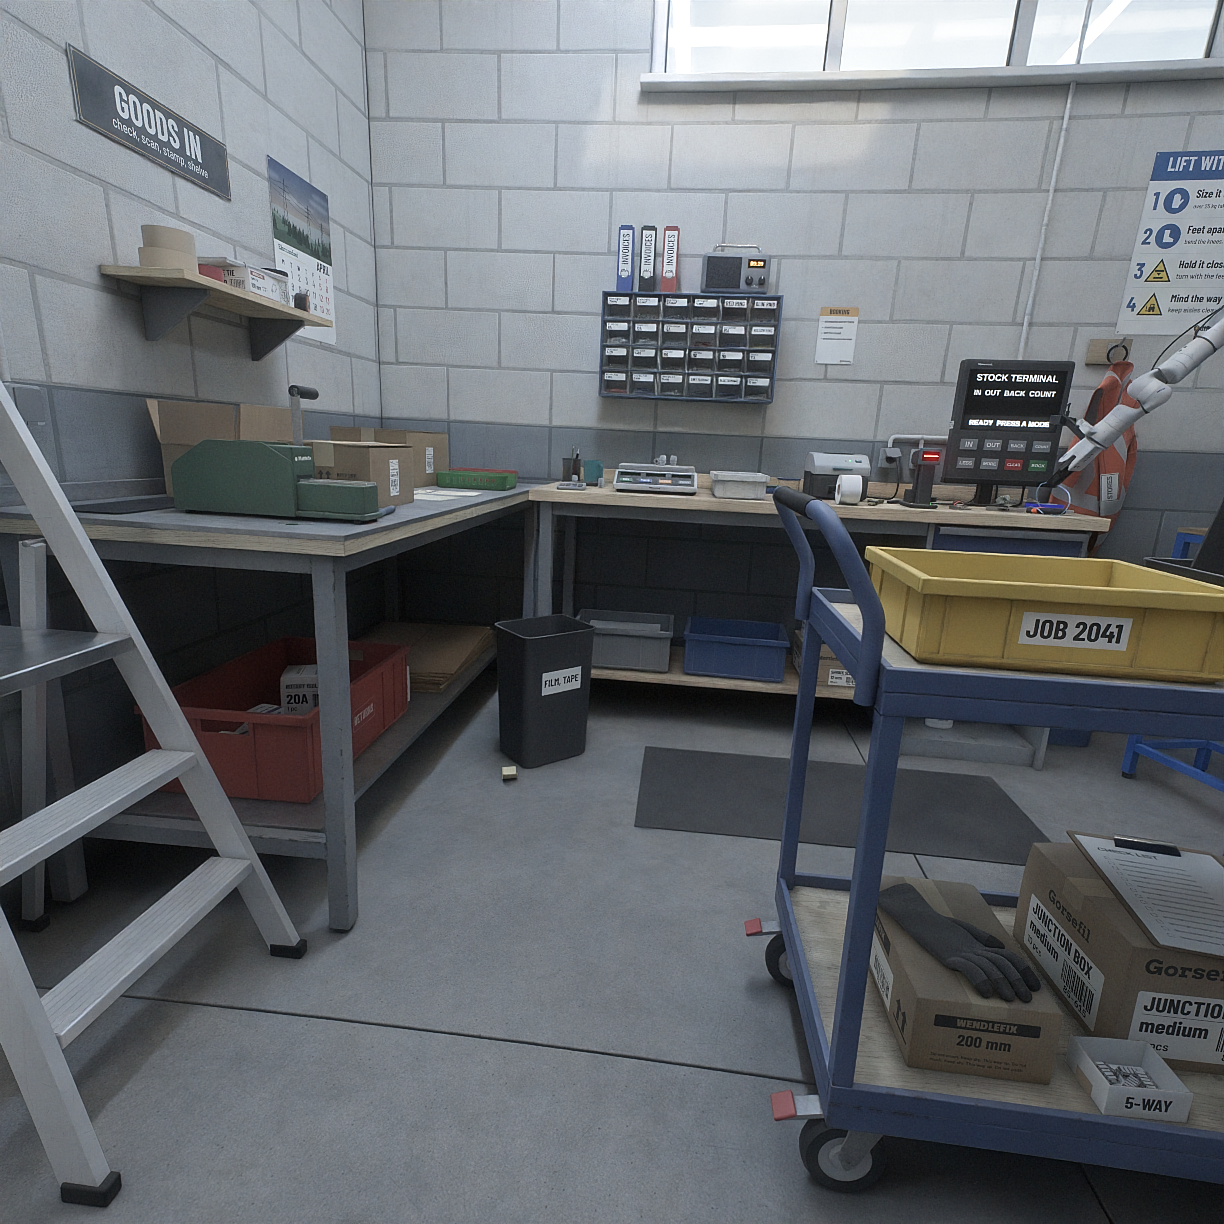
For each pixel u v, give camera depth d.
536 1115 1.161
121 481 1.715
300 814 1.598
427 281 2.942
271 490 1.462
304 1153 1.090
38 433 1.526
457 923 1.594
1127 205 2.614
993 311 2.736
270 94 2.222
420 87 2.782
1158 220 2.611
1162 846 1.278
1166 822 2.223
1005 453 2.514
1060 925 1.200
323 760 1.452
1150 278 2.654
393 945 1.519
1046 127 2.588
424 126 2.812
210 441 1.453
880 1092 0.977
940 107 2.608
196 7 1.906
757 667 2.702
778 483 2.947
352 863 1.531
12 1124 1.127
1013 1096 1.014
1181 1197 1.105
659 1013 1.373
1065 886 1.192
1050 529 2.553
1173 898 1.145
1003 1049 1.026
